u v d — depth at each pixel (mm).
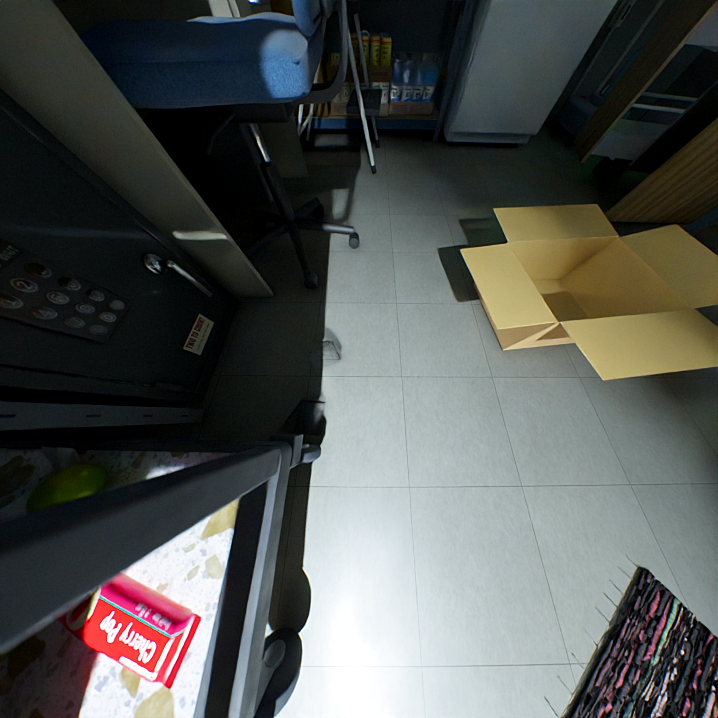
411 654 309
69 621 185
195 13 412
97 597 191
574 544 370
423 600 336
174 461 265
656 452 441
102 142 266
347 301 627
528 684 295
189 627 190
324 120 1102
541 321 391
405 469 425
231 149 682
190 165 801
